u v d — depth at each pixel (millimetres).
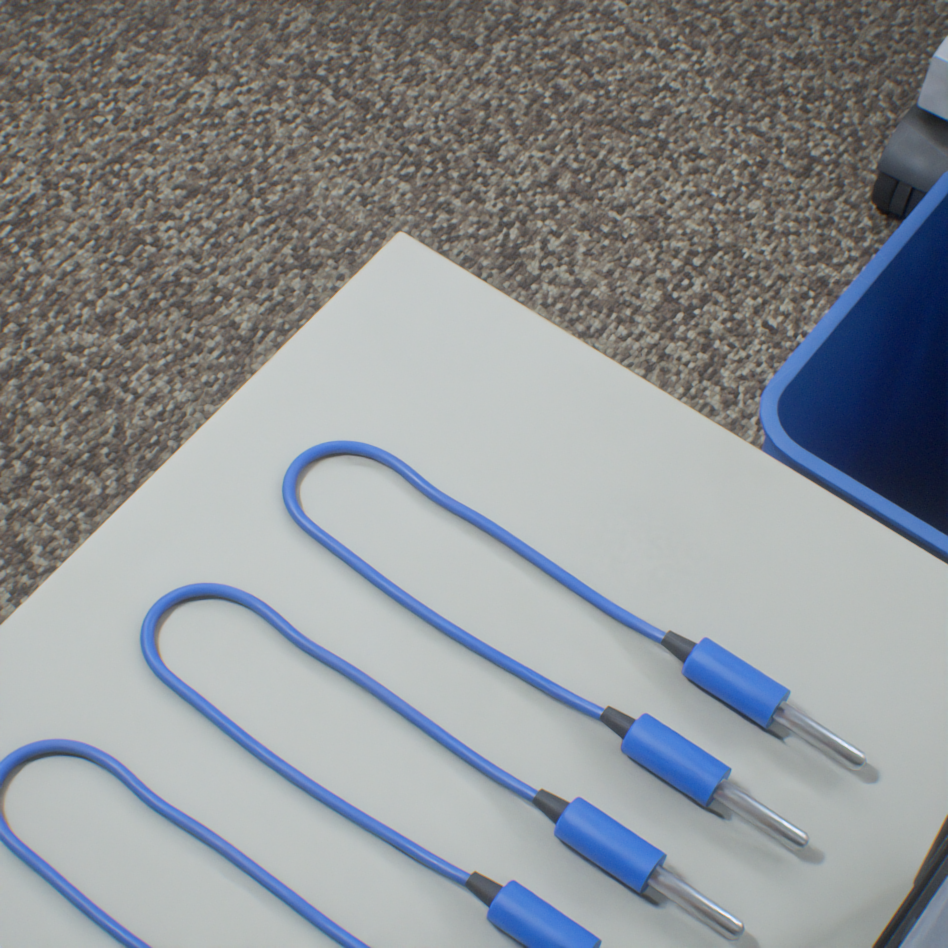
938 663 780
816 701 768
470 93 1970
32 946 700
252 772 737
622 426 821
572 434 817
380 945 710
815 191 1945
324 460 803
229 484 794
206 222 1872
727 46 2025
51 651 754
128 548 777
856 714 767
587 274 1877
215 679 754
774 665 774
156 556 776
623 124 1967
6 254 1838
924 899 664
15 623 758
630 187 1930
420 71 1979
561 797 742
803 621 784
